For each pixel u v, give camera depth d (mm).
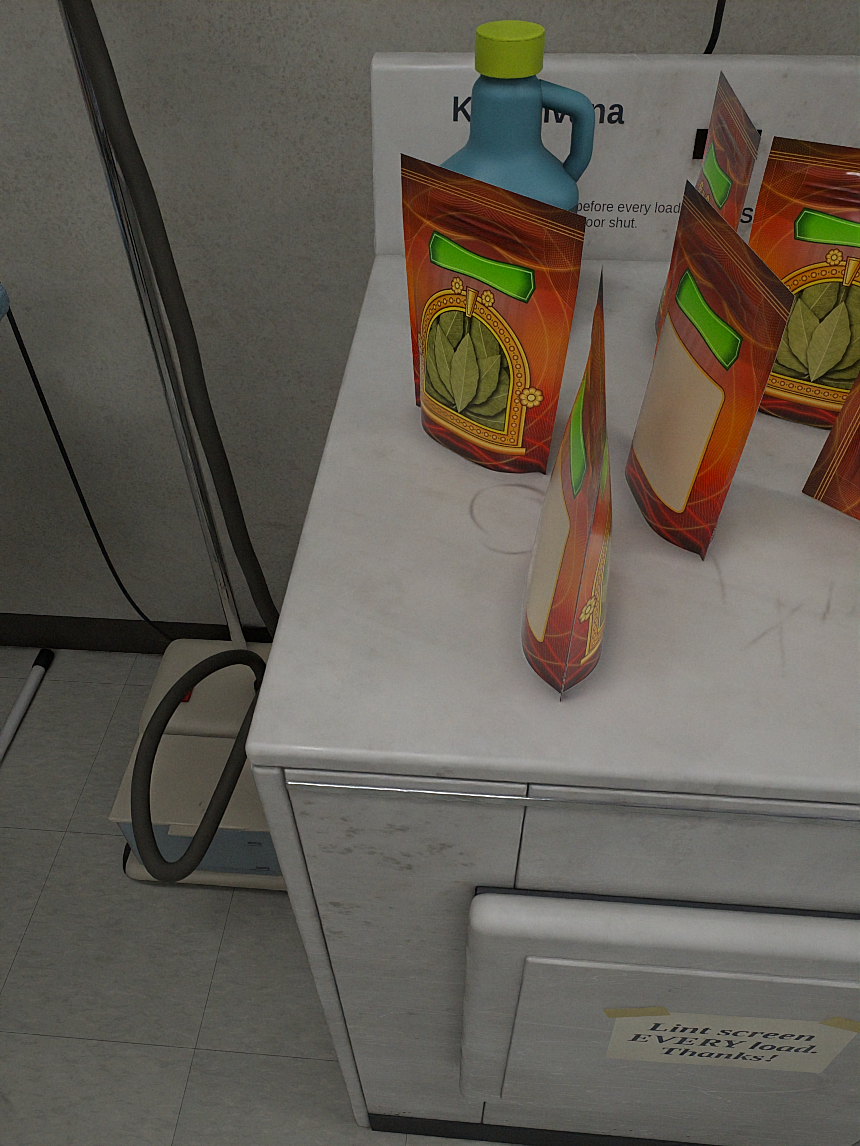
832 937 540
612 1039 668
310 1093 1157
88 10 702
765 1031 627
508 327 564
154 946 1297
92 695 1627
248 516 1410
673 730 478
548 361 568
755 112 796
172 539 1464
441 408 642
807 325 629
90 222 1071
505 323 564
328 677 508
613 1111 838
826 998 574
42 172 1031
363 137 972
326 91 941
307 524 603
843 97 784
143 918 1327
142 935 1309
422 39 898
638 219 853
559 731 479
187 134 986
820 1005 584
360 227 1047
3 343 1209
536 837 518
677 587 555
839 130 798
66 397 1267
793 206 597
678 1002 601
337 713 489
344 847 548
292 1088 1162
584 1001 615
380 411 696
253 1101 1152
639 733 477
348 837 538
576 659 479
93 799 1473
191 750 1278
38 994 1251
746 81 783
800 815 473
